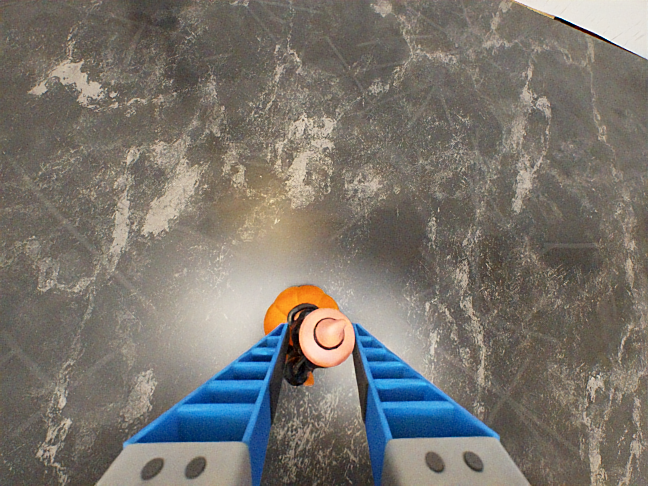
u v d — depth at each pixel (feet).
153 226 0.623
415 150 0.789
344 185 0.726
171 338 0.579
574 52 1.001
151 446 0.195
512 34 0.967
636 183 0.906
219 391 0.273
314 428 0.586
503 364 0.689
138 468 0.180
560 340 0.730
